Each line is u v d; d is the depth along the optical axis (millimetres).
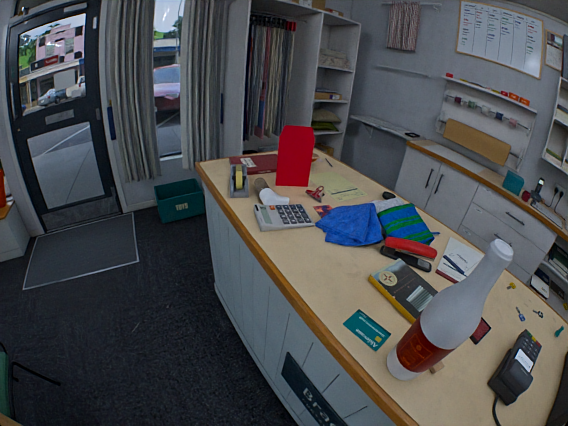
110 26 1165
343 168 1054
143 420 708
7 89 885
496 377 245
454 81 1532
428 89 1852
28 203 1416
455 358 329
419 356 264
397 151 2353
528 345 267
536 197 1121
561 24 478
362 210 644
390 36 1862
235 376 1032
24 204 1396
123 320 1181
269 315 689
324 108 2689
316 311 439
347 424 435
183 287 1492
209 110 1971
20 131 1146
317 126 2391
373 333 396
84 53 1237
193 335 1206
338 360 373
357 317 428
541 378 207
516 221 1127
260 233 629
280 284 505
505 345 323
